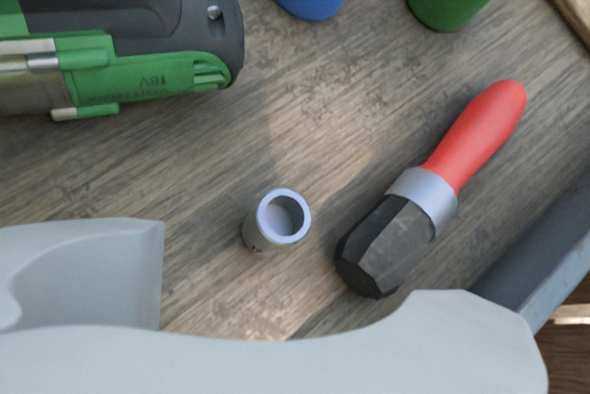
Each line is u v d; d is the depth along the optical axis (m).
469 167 0.274
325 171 0.275
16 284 0.078
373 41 0.308
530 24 0.355
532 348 0.086
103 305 0.109
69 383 0.054
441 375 0.065
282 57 0.284
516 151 0.323
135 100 0.239
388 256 0.234
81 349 0.060
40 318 0.088
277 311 0.248
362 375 0.062
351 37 0.303
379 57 0.306
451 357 0.071
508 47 0.343
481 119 0.283
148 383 0.055
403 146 0.296
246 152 0.263
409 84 0.309
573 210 0.285
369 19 0.311
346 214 0.273
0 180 0.223
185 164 0.251
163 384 0.055
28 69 0.186
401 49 0.313
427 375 0.064
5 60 0.188
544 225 0.293
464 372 0.067
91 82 0.203
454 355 0.072
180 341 0.064
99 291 0.107
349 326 0.258
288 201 0.230
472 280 0.289
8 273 0.076
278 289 0.251
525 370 0.073
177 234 0.241
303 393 0.057
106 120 0.244
